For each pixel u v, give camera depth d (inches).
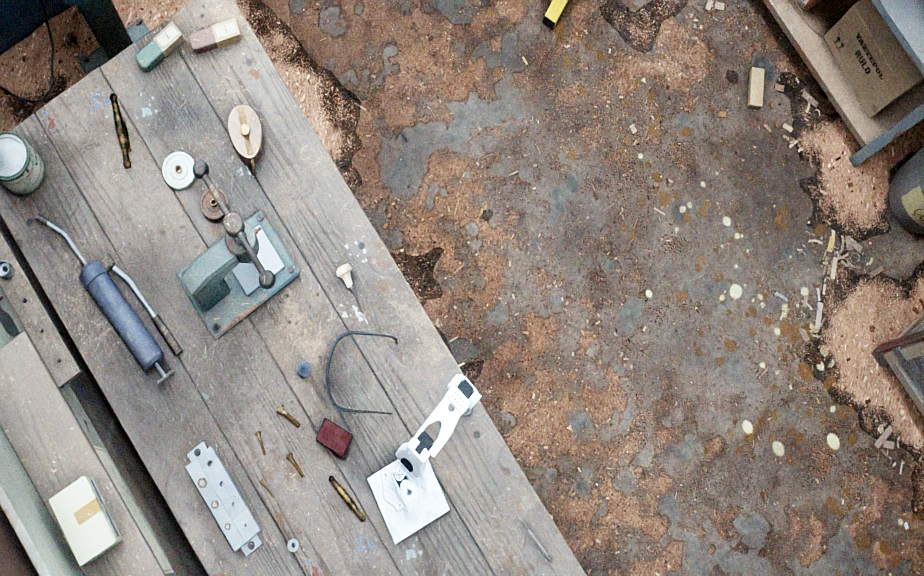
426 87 131.84
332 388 90.18
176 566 83.85
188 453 87.75
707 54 136.66
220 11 95.21
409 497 85.83
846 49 129.29
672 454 126.70
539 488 124.27
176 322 89.83
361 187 128.62
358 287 91.99
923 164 125.61
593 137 132.98
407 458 82.18
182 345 89.53
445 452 90.19
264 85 94.40
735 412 128.46
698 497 126.08
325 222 92.73
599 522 124.30
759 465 127.58
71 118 92.05
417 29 133.10
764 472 127.48
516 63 133.69
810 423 129.19
